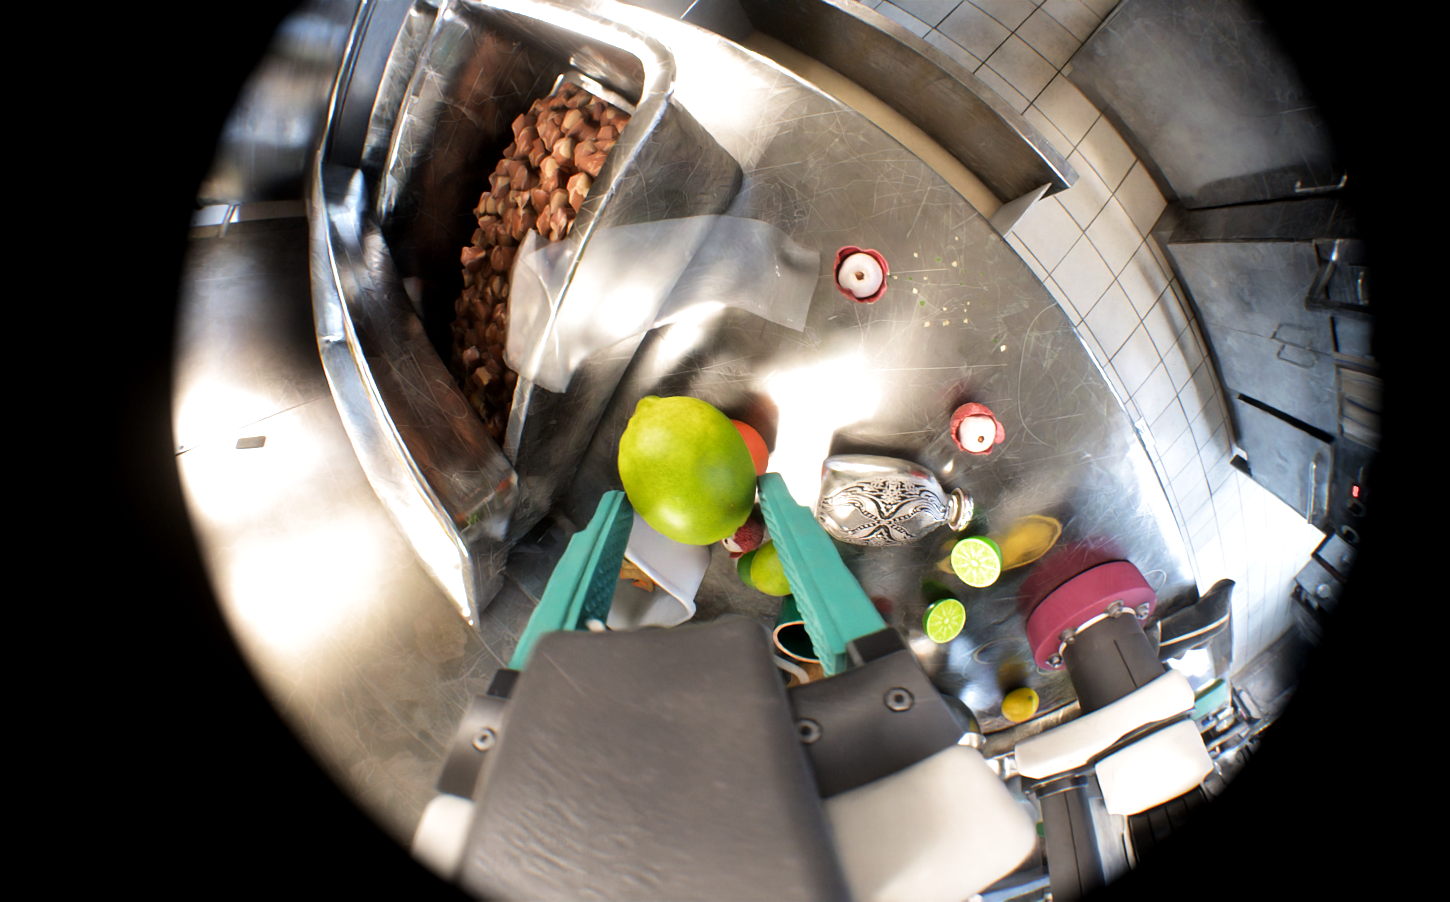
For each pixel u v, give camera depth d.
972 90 0.223
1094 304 0.874
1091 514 0.233
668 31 0.208
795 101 0.209
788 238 0.242
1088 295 0.873
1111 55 0.412
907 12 0.744
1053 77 0.680
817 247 0.239
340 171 0.140
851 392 0.263
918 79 0.266
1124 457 0.211
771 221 0.241
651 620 0.333
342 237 0.127
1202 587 0.902
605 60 0.121
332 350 0.238
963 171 0.369
